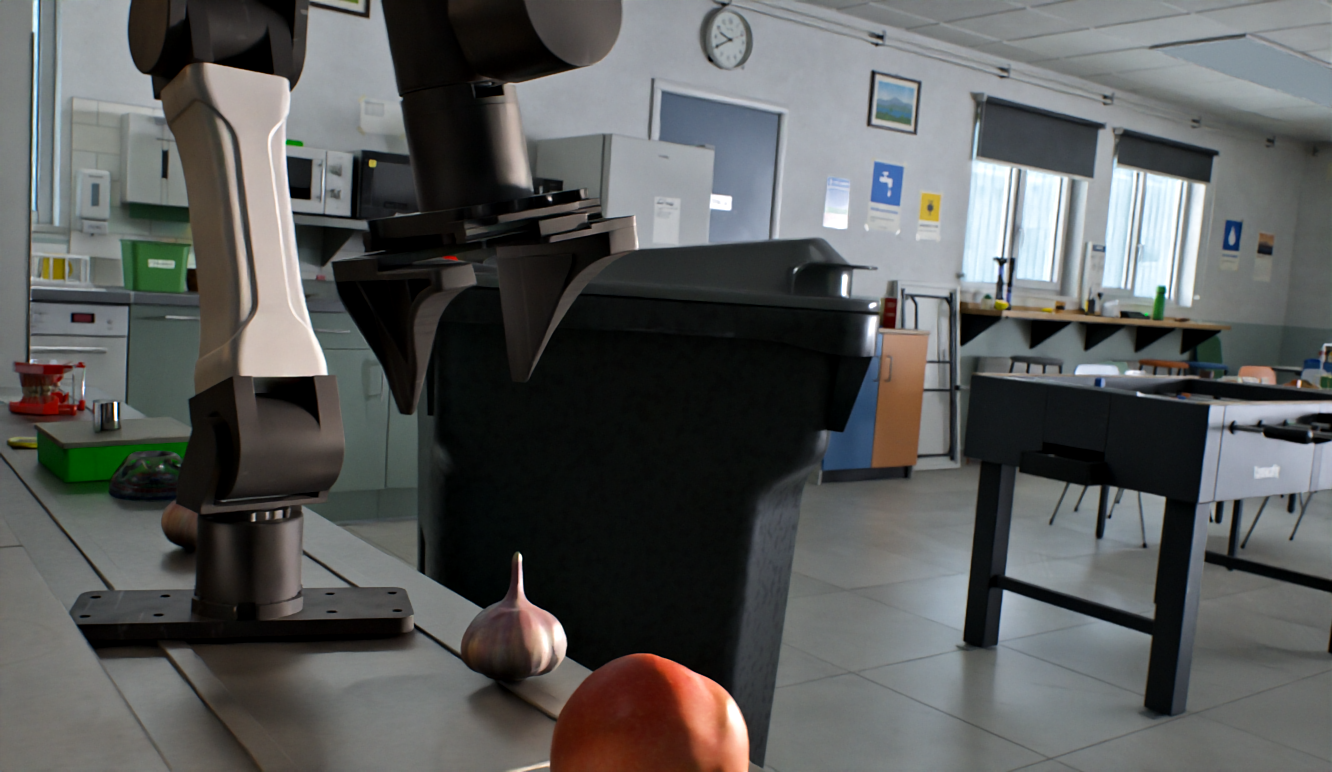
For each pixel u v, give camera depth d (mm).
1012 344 7993
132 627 665
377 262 536
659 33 5936
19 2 2358
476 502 1846
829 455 6489
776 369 1905
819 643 3553
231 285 673
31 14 2373
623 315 1783
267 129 705
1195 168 9031
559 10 481
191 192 707
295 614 702
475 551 1859
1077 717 3064
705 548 1927
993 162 7573
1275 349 10228
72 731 414
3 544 659
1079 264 8338
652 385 1858
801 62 6530
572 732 454
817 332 1863
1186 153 8929
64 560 833
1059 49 7190
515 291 628
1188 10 6098
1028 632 3835
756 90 6362
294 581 708
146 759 396
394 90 5138
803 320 1855
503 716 599
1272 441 3186
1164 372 9008
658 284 1815
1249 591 4645
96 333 3993
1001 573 3610
